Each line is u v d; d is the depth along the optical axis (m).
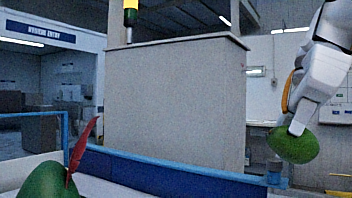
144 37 13.783
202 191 0.620
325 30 0.349
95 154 0.845
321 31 0.353
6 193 0.659
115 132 0.935
